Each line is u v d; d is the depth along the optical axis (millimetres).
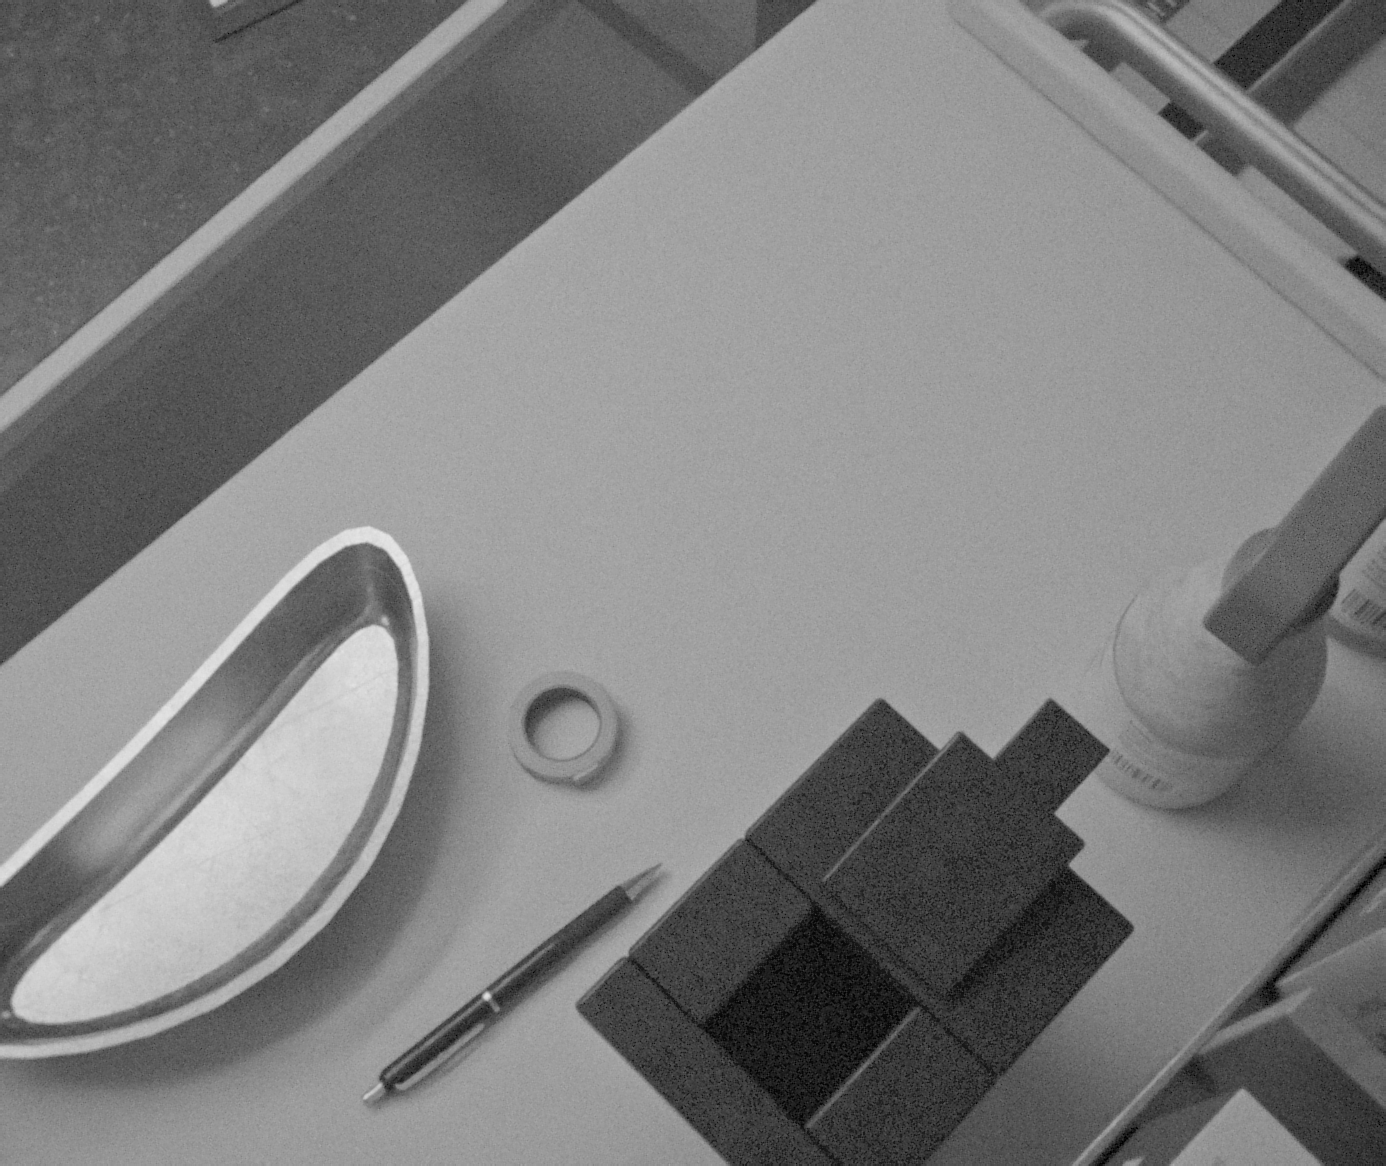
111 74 1125
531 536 802
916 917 570
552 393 824
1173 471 811
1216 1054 538
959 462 813
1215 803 764
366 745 769
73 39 1133
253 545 801
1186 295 839
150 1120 724
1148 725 688
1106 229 850
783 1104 721
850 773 593
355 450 815
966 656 784
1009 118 869
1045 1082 728
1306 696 663
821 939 742
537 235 850
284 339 1868
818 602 792
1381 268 878
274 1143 721
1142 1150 507
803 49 881
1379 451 581
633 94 1960
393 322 1874
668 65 1745
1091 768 568
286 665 774
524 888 753
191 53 1129
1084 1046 732
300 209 1150
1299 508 577
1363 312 805
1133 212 852
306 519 805
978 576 796
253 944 742
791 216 852
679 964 574
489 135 1944
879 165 861
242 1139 722
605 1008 570
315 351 1864
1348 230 878
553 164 1933
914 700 778
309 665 779
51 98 1119
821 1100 722
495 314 836
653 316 836
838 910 579
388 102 1123
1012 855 567
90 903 748
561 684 767
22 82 1123
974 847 570
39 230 1090
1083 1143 562
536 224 1910
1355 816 762
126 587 795
